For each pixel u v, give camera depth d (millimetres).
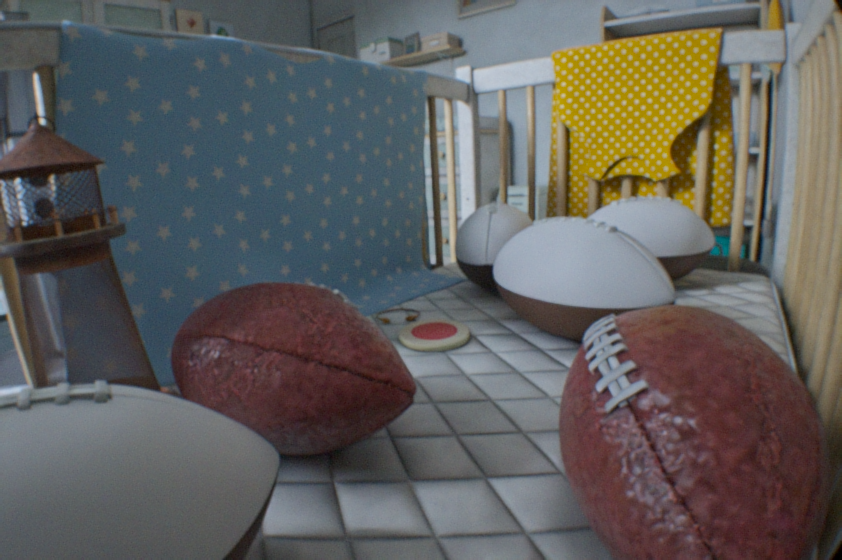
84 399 191
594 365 238
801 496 147
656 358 212
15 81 1036
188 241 560
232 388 314
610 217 719
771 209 1417
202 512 187
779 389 180
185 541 176
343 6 3772
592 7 2244
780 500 145
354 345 323
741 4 1605
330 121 737
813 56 503
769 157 1774
